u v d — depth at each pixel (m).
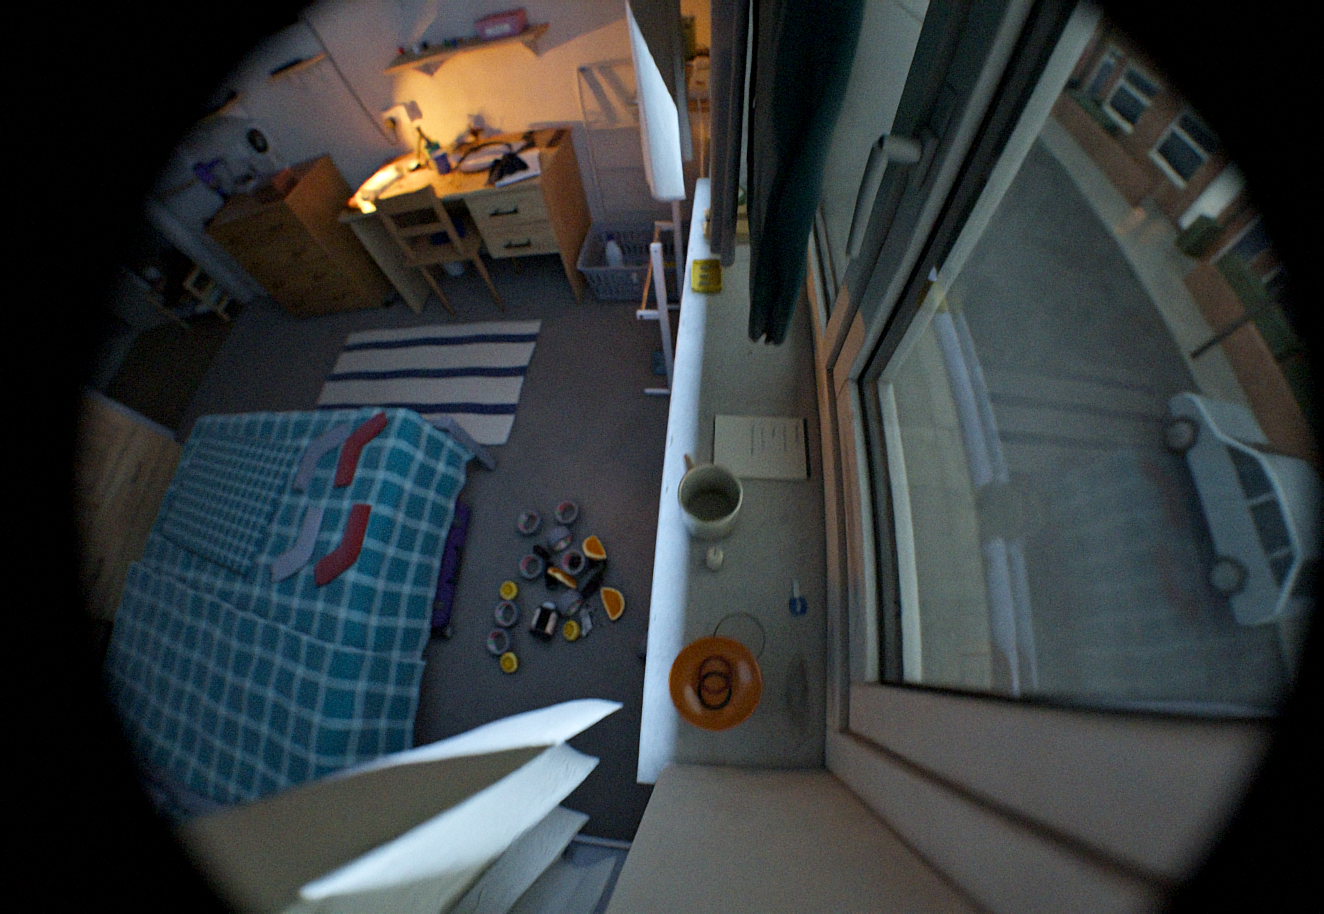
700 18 1.195
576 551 1.550
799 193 0.239
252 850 0.083
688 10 1.168
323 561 1.038
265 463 1.177
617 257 2.067
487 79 1.387
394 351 2.068
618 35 1.259
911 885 0.196
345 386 2.000
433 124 1.550
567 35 1.248
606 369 1.953
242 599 1.009
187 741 0.810
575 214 1.878
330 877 0.093
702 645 0.526
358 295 2.073
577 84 1.423
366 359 2.063
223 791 0.767
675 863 0.234
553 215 1.628
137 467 1.450
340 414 1.245
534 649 1.502
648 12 0.527
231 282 2.223
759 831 0.291
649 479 1.742
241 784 0.779
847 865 0.230
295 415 1.245
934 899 0.178
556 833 0.402
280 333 2.232
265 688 0.888
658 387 1.906
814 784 0.414
